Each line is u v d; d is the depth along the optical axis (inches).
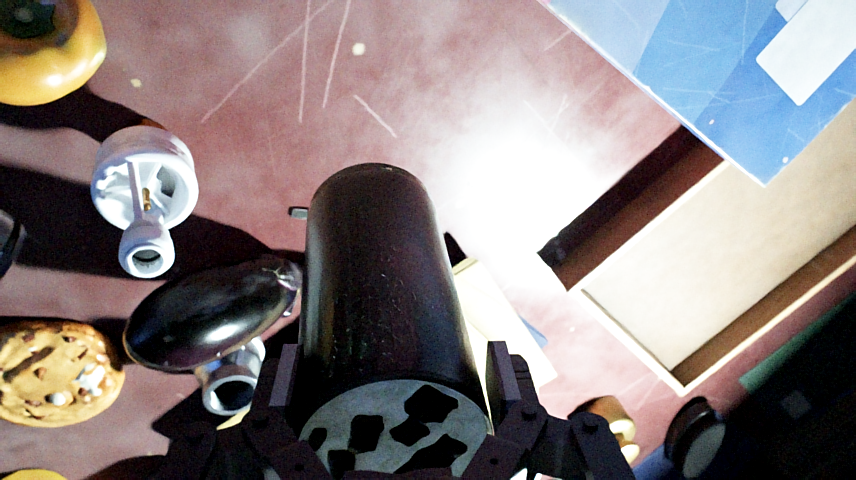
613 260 24.37
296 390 9.38
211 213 19.59
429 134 20.50
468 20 18.82
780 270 30.18
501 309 24.68
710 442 34.11
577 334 28.39
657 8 12.60
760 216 27.56
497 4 18.84
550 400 30.45
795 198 27.64
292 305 20.62
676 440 34.72
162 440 24.03
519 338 25.98
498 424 9.24
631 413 33.34
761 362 34.58
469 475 7.47
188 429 8.18
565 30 20.01
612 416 30.72
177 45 16.68
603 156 23.28
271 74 17.86
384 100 19.36
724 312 30.61
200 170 18.73
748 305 30.92
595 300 27.08
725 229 27.29
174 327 16.83
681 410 34.77
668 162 24.46
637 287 27.55
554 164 22.77
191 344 17.11
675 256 27.22
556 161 22.72
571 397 30.86
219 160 18.75
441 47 19.02
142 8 15.96
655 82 13.57
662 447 36.20
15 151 16.84
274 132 18.82
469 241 23.47
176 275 20.38
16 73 13.31
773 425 39.19
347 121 19.36
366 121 19.55
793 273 30.65
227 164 18.89
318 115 18.96
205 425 8.34
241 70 17.54
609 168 23.68
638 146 23.55
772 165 16.16
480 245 23.74
